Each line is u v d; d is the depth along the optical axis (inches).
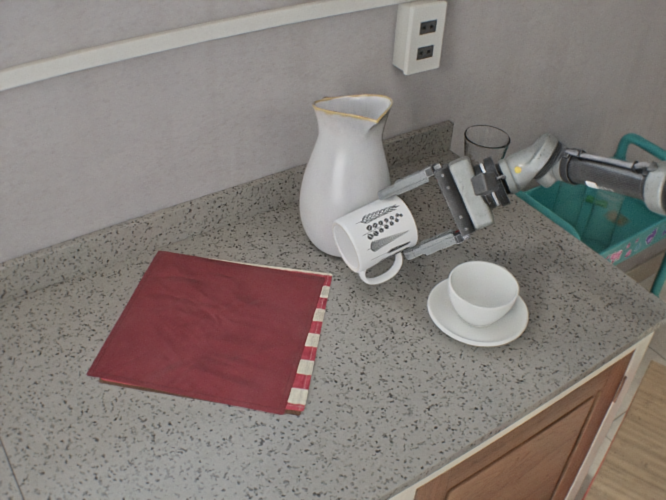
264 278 42.43
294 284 42.14
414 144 52.81
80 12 34.19
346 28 44.39
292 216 47.64
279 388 35.90
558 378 37.35
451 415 35.18
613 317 41.29
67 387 35.21
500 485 42.56
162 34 36.94
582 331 40.26
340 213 41.30
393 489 31.69
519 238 46.96
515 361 38.23
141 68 37.91
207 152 43.52
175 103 40.35
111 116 38.42
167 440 33.12
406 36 46.04
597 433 48.91
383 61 47.67
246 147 45.04
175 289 41.27
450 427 34.58
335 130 39.03
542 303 42.01
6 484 30.42
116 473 31.46
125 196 41.77
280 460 32.64
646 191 30.86
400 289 42.44
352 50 45.64
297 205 48.65
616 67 64.37
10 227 38.31
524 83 57.66
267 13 39.92
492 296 40.80
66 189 39.19
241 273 42.68
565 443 45.63
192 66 39.67
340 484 31.77
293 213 47.91
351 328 39.70
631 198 66.01
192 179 43.96
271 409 34.82
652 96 71.24
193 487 31.19
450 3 48.20
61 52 34.76
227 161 44.78
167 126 40.87
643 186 31.28
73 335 38.08
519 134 61.04
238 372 36.58
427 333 39.66
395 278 43.20
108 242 41.89
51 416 33.69
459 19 49.53
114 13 35.28
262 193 46.89
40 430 32.97
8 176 36.65
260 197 46.98
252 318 39.74
